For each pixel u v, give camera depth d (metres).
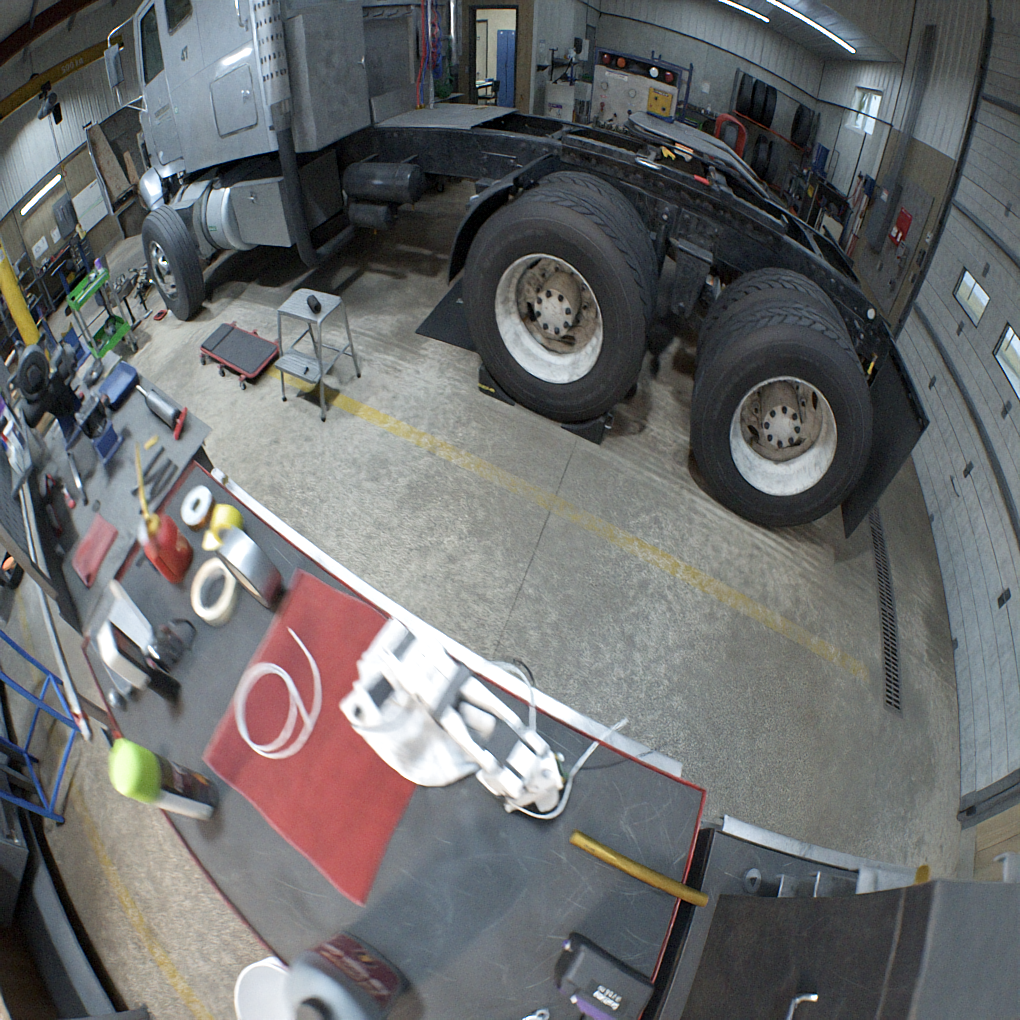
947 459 1.873
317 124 1.840
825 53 3.904
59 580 0.688
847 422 1.308
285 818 0.500
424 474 2.107
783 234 1.544
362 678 0.596
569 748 0.580
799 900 0.288
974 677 1.162
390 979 0.364
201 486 0.813
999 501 1.148
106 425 0.938
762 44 5.175
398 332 2.746
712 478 1.950
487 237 1.741
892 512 2.093
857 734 1.361
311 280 3.230
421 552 1.880
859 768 1.272
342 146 2.455
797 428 1.579
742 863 0.487
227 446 2.209
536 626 1.715
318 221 2.601
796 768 1.338
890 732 1.323
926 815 1.014
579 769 0.564
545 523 1.981
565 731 0.594
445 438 2.234
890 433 1.323
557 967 0.395
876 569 1.846
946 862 0.802
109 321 2.705
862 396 1.202
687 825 0.510
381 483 2.073
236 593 0.677
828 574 1.835
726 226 1.742
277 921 0.417
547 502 2.035
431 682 0.397
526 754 0.344
